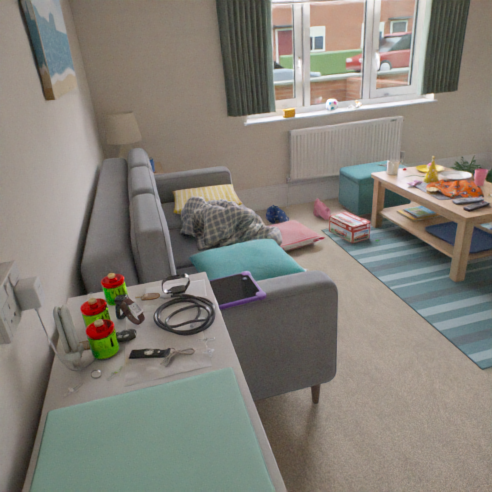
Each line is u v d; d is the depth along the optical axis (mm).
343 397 1757
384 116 3799
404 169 3152
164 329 987
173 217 2621
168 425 709
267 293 1424
